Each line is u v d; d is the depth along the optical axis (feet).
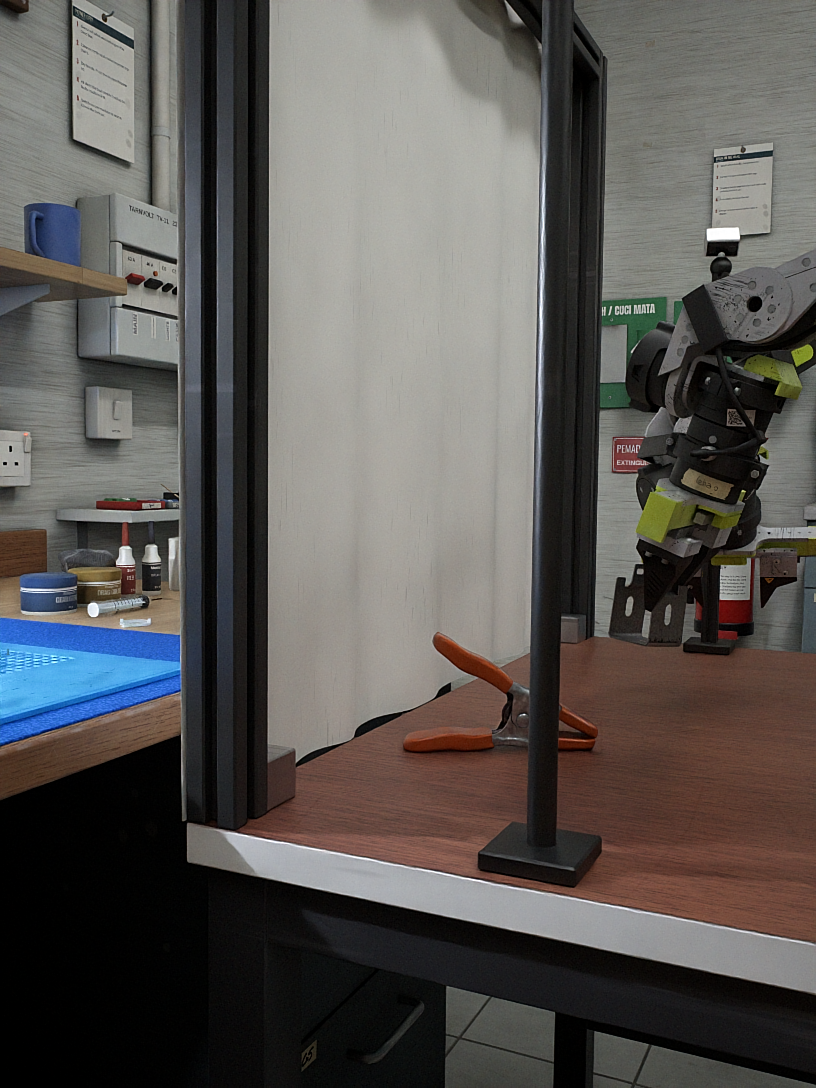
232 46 2.086
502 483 4.183
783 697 3.569
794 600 8.876
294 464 2.640
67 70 5.424
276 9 2.477
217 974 2.275
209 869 2.268
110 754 2.275
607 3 9.273
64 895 3.480
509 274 4.143
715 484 2.601
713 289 2.543
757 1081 5.369
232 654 2.169
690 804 2.404
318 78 2.707
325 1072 3.447
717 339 2.514
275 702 2.578
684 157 9.062
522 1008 6.080
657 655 4.366
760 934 1.739
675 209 9.120
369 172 3.019
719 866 2.026
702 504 2.599
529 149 4.242
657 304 9.211
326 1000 3.434
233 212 2.107
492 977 1.990
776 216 8.765
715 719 3.239
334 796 2.435
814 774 2.655
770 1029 1.771
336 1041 3.510
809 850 2.116
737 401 2.500
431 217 3.343
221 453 2.153
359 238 2.939
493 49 3.832
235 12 2.082
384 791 2.477
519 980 1.966
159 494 6.249
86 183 5.585
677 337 2.613
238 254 2.121
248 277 2.196
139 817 3.320
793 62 8.639
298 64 2.596
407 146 3.187
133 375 5.993
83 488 5.657
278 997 2.269
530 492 4.503
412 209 3.221
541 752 1.995
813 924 1.767
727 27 8.847
